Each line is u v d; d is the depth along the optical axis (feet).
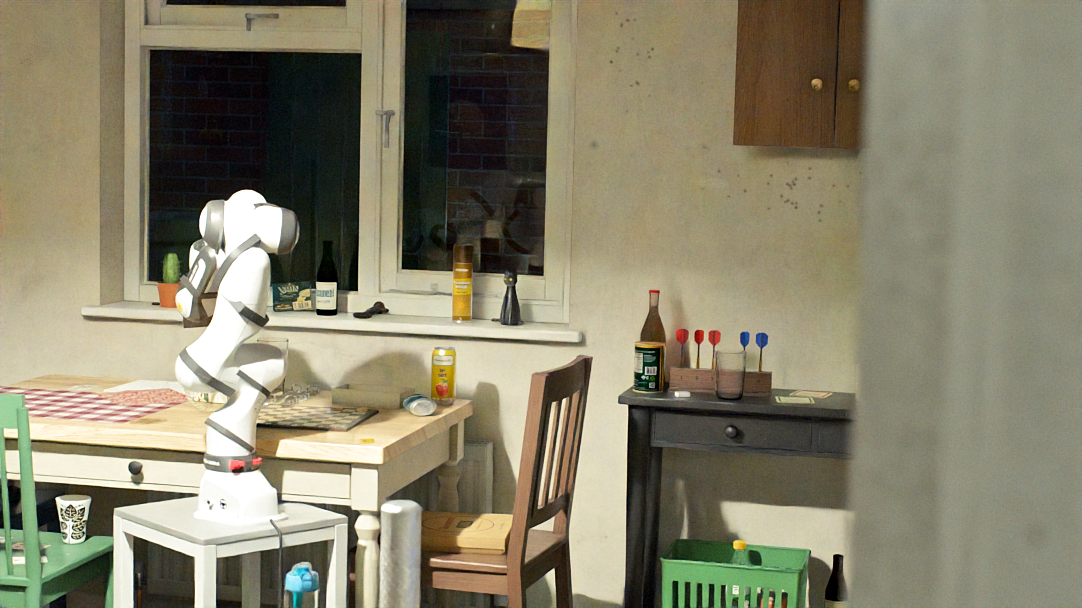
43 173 17.432
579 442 15.338
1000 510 2.282
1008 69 2.255
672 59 15.909
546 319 16.903
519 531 14.212
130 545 13.749
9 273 17.615
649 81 15.975
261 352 13.564
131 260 17.837
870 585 2.772
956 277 2.411
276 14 17.125
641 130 16.031
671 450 16.233
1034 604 2.265
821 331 15.822
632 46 15.982
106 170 17.418
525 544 14.284
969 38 2.379
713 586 16.257
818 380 15.867
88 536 14.898
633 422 15.322
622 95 16.042
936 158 2.689
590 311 16.291
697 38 15.841
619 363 16.272
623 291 16.203
